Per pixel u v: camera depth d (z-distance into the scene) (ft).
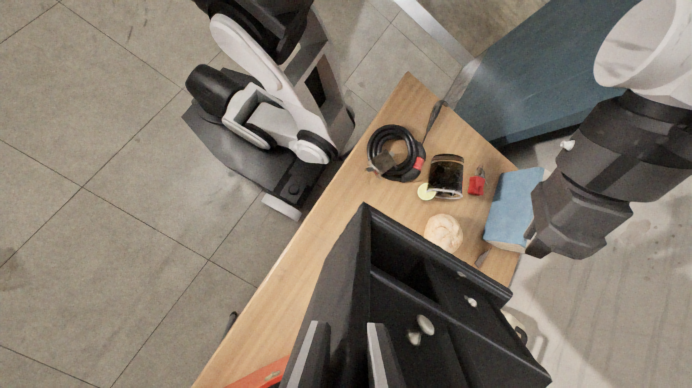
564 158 0.813
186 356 3.279
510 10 6.182
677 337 1.275
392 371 0.235
